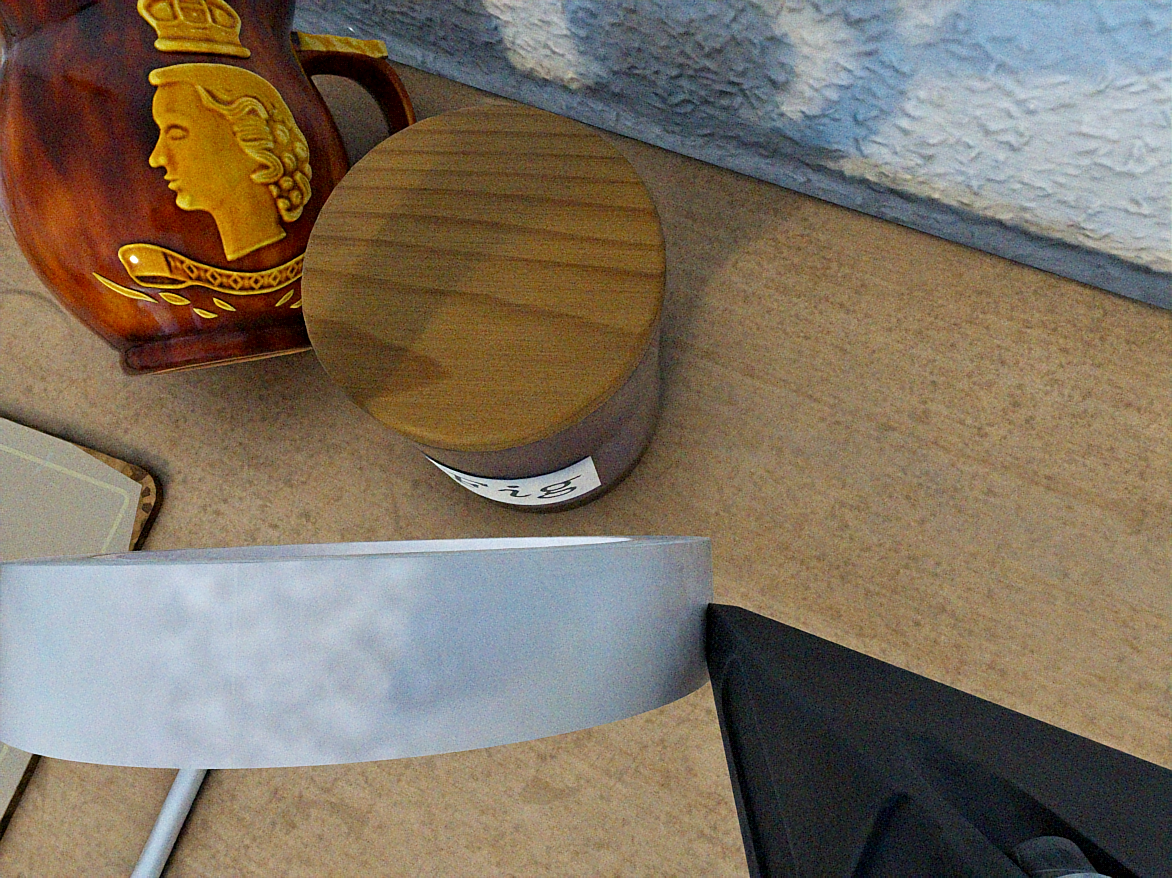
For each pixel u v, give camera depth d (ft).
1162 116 0.685
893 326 0.829
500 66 1.032
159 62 0.622
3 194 0.655
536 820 0.739
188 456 0.878
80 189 0.618
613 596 0.272
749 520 0.791
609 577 0.272
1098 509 0.758
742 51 0.824
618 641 0.272
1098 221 0.832
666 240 0.884
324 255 0.551
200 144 0.623
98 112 0.608
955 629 0.743
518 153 0.556
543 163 0.552
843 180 0.947
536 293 0.525
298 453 0.864
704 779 0.732
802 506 0.789
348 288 0.542
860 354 0.825
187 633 0.231
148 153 0.616
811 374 0.825
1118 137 0.724
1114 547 0.747
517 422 0.503
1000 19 0.665
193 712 0.229
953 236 0.956
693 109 0.944
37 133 0.614
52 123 0.610
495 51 1.007
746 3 0.764
